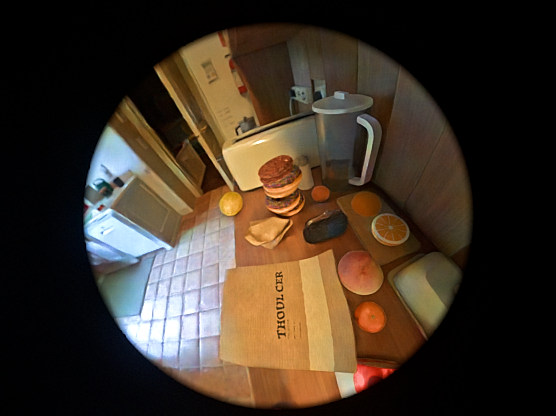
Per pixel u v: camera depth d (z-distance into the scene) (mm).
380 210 336
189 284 1355
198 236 1755
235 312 293
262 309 282
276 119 792
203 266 1452
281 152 444
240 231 437
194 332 1046
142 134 1427
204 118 1464
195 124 1016
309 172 425
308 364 200
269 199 401
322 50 347
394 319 210
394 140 278
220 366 852
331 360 185
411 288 195
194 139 3418
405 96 206
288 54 556
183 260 1575
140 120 1329
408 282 201
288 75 630
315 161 495
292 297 283
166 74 724
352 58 270
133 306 1329
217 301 1180
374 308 207
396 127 258
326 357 193
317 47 359
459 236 197
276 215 438
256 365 219
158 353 971
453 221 203
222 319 300
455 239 206
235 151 415
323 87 468
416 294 186
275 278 318
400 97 216
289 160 320
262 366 216
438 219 234
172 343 1013
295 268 320
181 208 2050
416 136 223
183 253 1644
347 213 361
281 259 347
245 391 725
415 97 189
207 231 1766
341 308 223
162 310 1234
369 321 197
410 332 189
